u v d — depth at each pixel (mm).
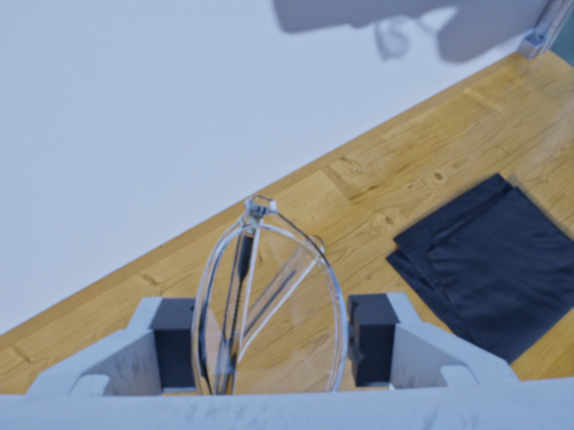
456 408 60
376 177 536
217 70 341
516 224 500
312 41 383
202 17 296
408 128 581
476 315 440
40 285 398
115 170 352
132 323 98
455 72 608
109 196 370
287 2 332
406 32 461
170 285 451
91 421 58
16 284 376
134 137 339
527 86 641
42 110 273
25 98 260
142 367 94
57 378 77
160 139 358
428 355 91
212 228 488
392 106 567
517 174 550
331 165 542
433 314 448
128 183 373
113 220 396
